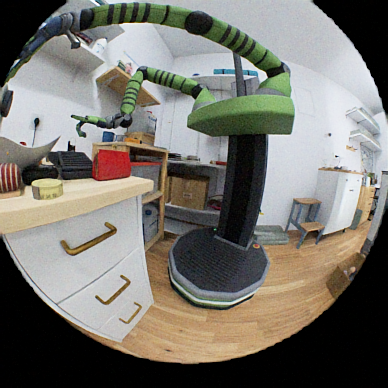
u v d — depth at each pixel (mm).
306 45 473
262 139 554
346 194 466
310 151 958
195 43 1134
